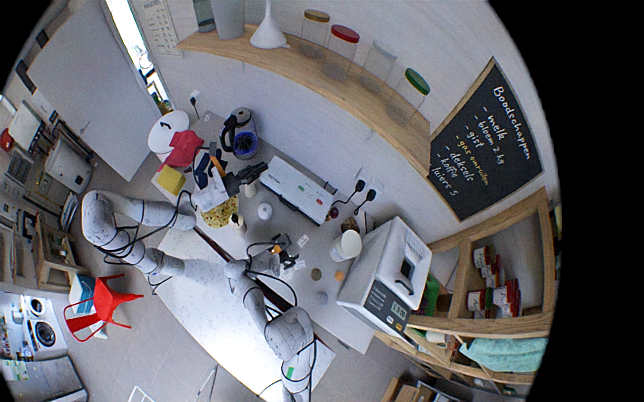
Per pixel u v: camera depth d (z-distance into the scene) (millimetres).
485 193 276
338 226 896
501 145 144
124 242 406
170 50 693
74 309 1197
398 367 1465
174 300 922
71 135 1472
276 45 369
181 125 1081
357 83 346
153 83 1936
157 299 1645
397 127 316
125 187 1957
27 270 631
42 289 816
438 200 495
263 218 843
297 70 347
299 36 404
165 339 1549
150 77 2587
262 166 600
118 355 1445
